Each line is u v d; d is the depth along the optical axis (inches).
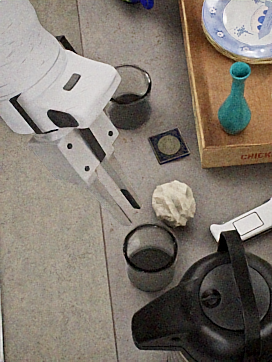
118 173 36.70
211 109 59.45
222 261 40.68
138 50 62.25
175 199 53.51
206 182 56.89
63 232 87.76
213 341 39.07
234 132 57.85
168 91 60.46
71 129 33.40
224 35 60.90
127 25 63.38
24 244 87.25
